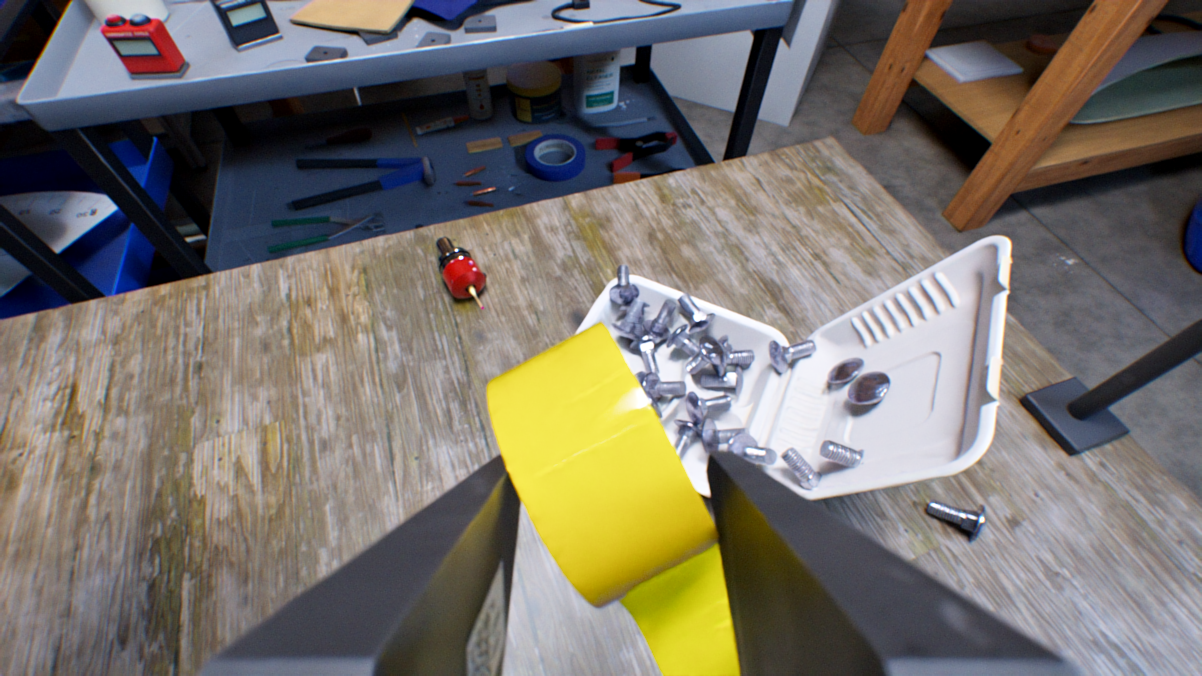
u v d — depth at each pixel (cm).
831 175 68.8
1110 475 45.9
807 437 42.2
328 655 5.8
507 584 12.9
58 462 46.0
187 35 69.0
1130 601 40.2
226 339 53.5
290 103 111.7
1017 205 174.3
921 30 166.1
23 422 48.1
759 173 68.9
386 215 96.6
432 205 98.2
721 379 49.2
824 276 58.8
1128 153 158.3
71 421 48.2
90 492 44.5
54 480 45.1
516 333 54.1
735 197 66.2
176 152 187.3
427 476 45.5
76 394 49.8
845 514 43.8
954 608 6.5
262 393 50.0
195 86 58.0
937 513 43.0
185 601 39.8
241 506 43.9
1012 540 42.7
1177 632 39.1
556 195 100.0
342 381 50.8
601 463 12.9
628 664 37.7
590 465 12.9
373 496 44.4
